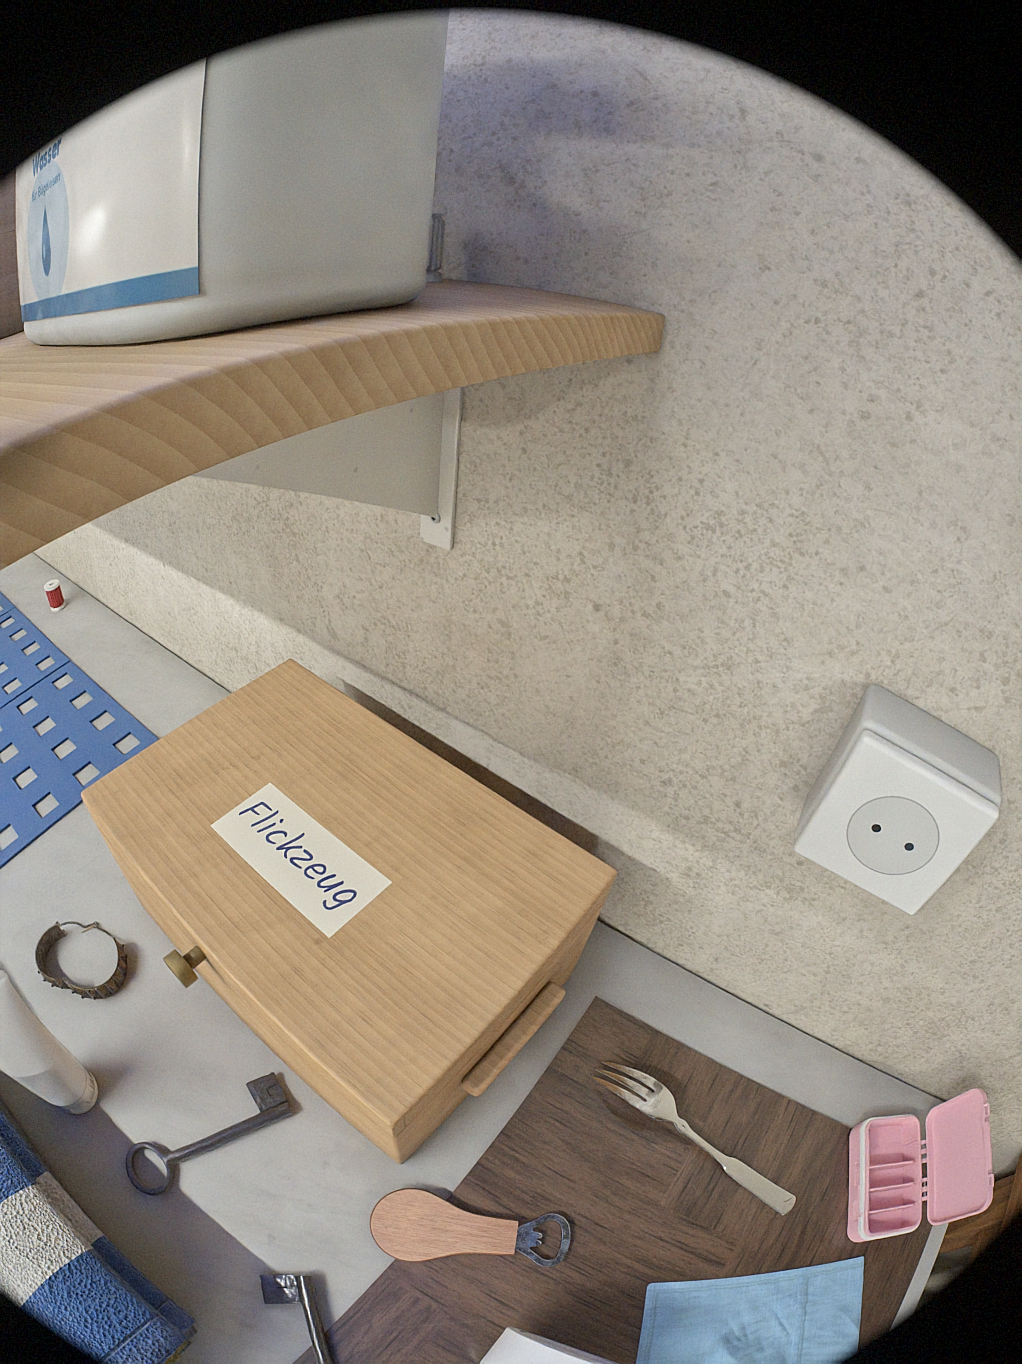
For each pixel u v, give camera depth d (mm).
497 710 456
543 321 167
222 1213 319
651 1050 431
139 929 472
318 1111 386
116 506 92
